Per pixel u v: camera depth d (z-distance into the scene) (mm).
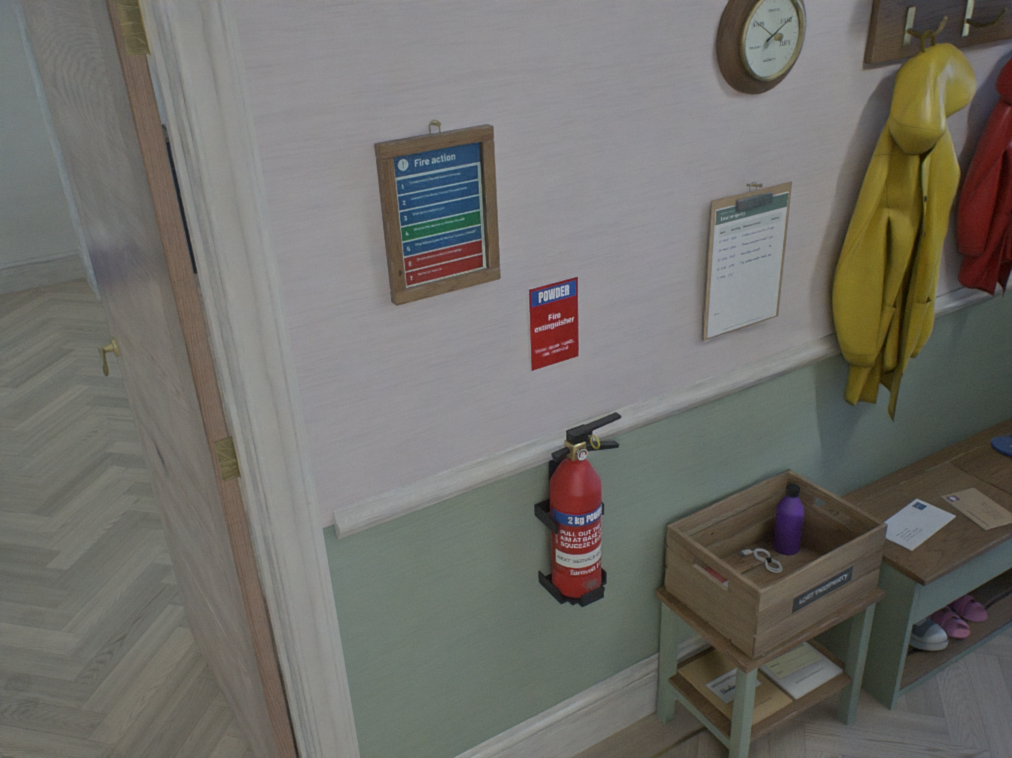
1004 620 2678
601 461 2051
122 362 2376
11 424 4133
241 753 2448
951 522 2448
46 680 2720
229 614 2062
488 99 1565
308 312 1541
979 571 2437
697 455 2218
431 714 2075
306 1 1351
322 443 1653
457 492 1850
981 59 2205
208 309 1500
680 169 1847
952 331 2595
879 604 2404
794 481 2367
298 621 1765
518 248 1714
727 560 2359
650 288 1928
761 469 2374
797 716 2474
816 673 2377
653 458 2138
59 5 1650
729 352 2136
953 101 1998
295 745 2463
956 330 2603
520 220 1692
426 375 1715
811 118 1984
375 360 1644
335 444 1668
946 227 2133
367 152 1488
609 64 1665
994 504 2506
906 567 2295
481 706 2154
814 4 1865
